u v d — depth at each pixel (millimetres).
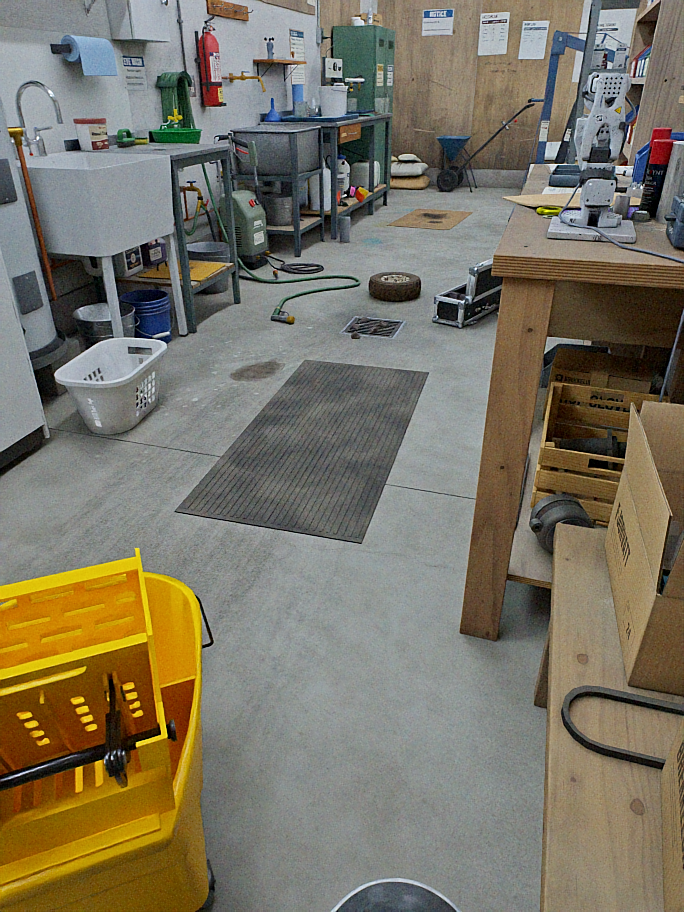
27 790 803
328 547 1826
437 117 7877
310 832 1133
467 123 7808
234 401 2672
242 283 4255
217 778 1222
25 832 690
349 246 5201
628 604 933
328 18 6296
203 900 950
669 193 1272
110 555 1802
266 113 5230
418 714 1342
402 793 1193
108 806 716
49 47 3031
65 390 2758
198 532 1891
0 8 2753
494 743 1282
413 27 7510
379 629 1550
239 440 2370
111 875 786
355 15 6627
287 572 1733
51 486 2114
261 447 2320
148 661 724
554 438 1983
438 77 7672
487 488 1322
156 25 3538
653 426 1044
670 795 710
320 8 6068
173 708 972
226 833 1132
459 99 7713
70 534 1887
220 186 4356
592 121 1193
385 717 1336
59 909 797
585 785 767
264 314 3680
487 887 1055
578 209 1448
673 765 722
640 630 856
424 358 3075
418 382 2819
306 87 6045
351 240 5399
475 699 1373
